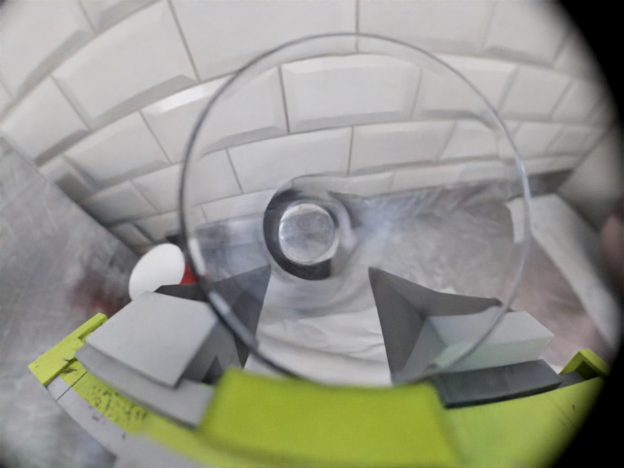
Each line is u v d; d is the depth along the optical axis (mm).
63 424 100
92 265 192
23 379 85
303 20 110
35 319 113
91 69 114
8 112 112
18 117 121
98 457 113
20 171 114
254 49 127
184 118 169
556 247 178
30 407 81
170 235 295
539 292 157
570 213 197
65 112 136
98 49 103
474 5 79
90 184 215
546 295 151
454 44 109
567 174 198
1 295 89
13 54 77
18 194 113
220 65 134
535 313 146
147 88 140
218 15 103
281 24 112
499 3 70
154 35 107
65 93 122
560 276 154
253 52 128
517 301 164
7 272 97
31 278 118
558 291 145
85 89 125
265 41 122
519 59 100
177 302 58
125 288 238
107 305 201
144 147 188
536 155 193
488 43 99
